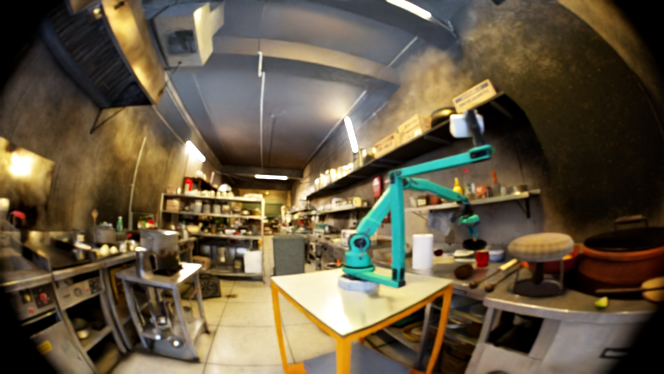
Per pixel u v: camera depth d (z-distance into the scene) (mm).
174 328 746
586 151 462
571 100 486
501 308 283
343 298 587
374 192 2537
